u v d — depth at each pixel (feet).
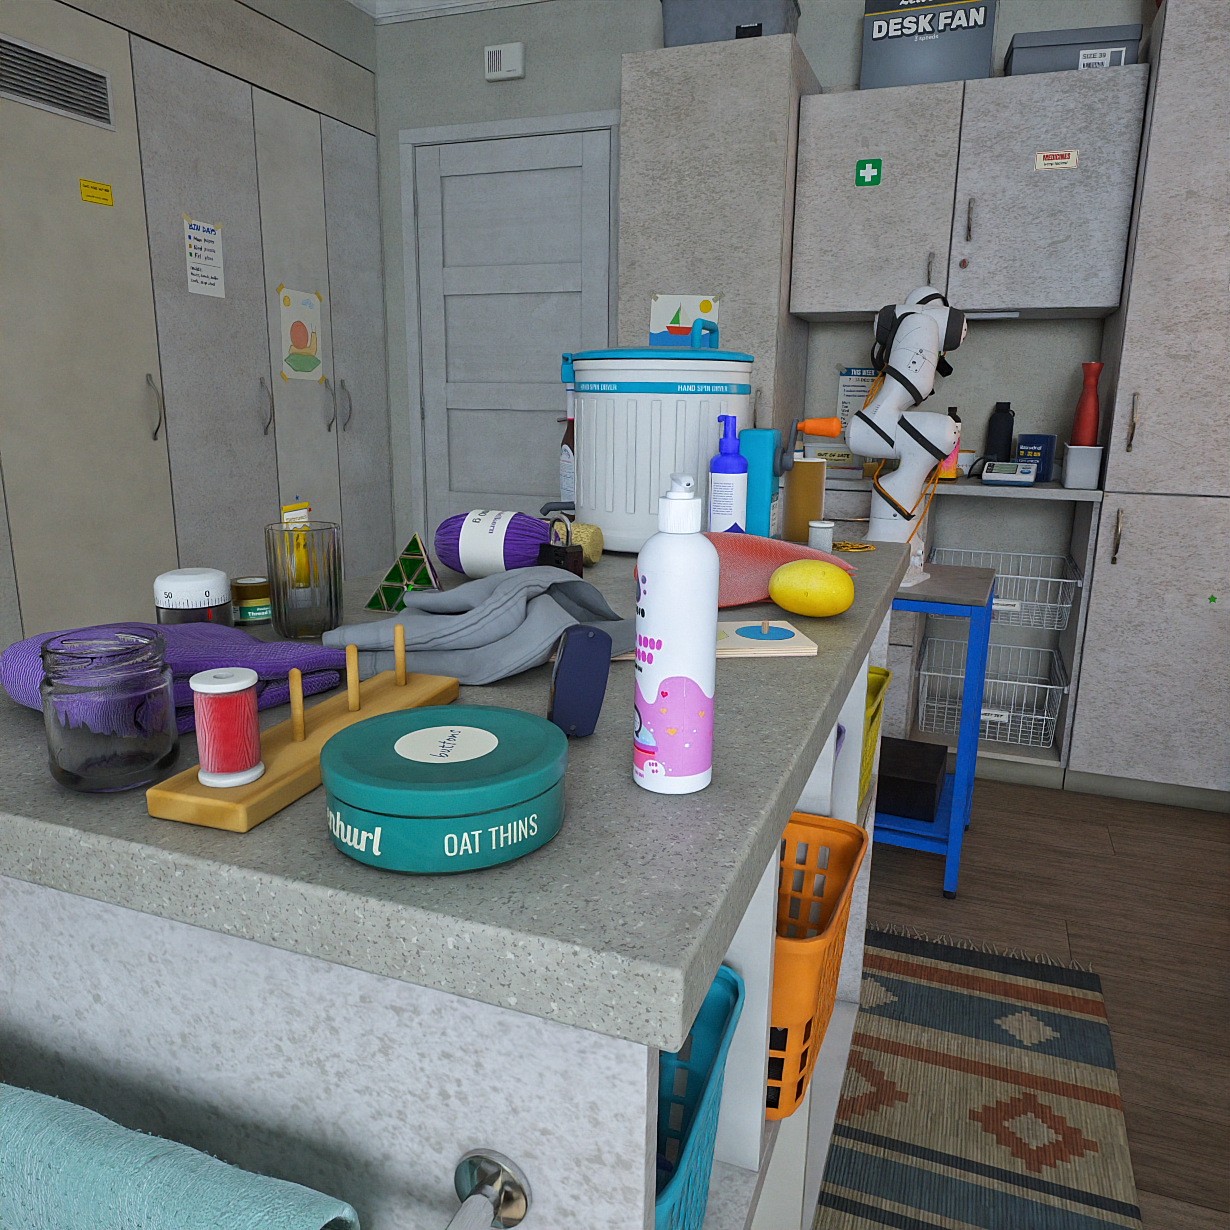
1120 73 8.151
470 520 3.649
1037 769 9.329
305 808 1.692
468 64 11.483
